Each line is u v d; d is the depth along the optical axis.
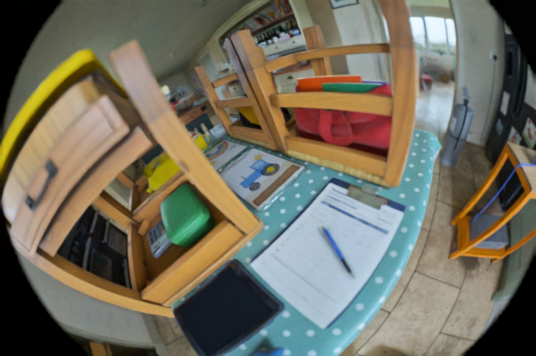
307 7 1.289
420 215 0.250
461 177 0.802
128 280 0.758
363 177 0.371
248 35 0.318
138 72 0.127
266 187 0.468
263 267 0.293
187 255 0.274
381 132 0.324
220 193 0.269
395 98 0.198
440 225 0.675
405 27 0.107
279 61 0.427
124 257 1.010
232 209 0.298
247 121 0.785
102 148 0.109
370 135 0.346
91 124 0.093
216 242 0.305
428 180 0.299
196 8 1.142
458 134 0.736
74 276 0.077
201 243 0.292
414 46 0.119
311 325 0.173
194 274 0.283
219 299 0.243
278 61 0.424
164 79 4.843
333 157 0.422
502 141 0.419
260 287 0.254
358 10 0.901
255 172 0.541
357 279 0.214
